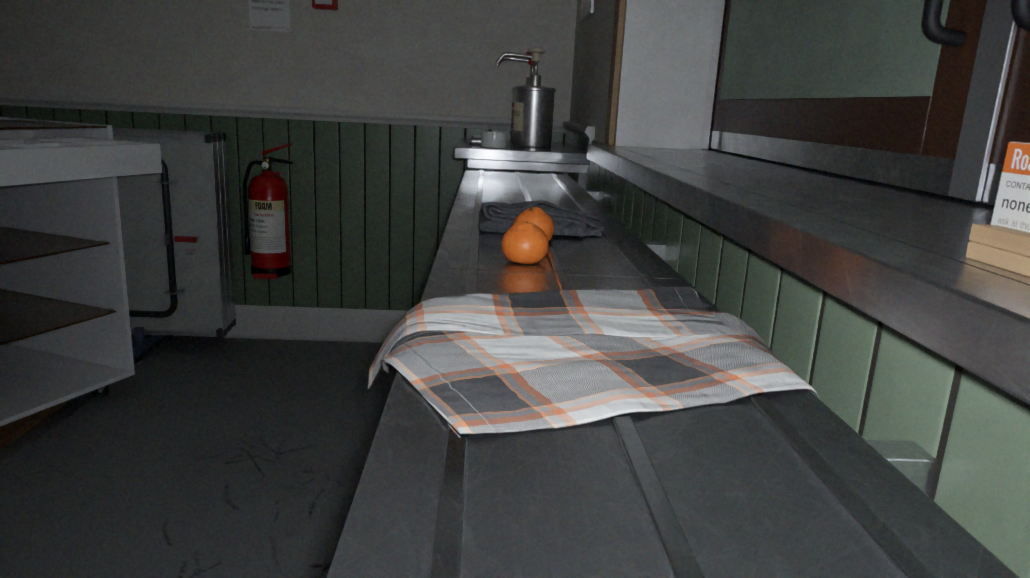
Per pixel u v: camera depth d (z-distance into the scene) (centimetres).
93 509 172.1
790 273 73.6
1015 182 48.1
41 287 241.4
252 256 275.2
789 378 54.3
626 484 38.5
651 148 176.7
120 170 198.0
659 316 68.4
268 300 294.6
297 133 278.1
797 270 59.9
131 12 265.2
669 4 171.9
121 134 253.5
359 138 279.6
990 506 44.0
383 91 276.1
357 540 32.5
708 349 59.7
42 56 267.8
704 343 61.2
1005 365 35.9
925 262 47.4
